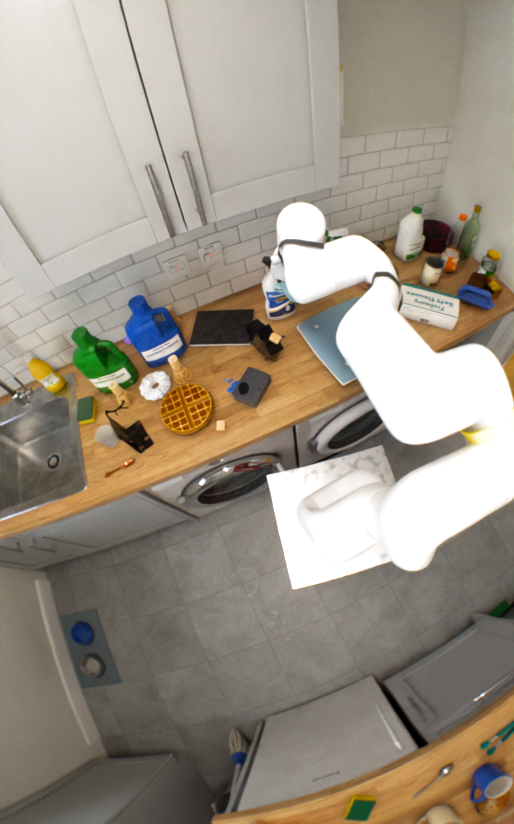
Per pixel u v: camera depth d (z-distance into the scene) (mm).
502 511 1469
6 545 1019
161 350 1112
